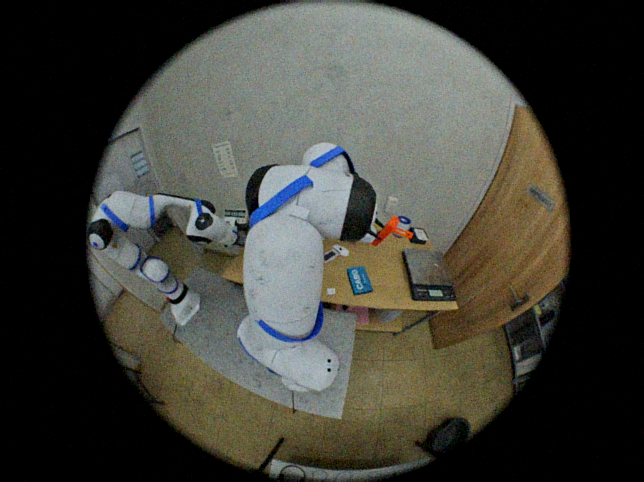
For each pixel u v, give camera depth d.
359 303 0.620
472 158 0.584
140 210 0.209
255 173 0.182
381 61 0.368
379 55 0.344
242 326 0.248
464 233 0.943
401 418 0.586
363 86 0.491
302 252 0.127
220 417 0.485
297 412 0.676
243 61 0.374
